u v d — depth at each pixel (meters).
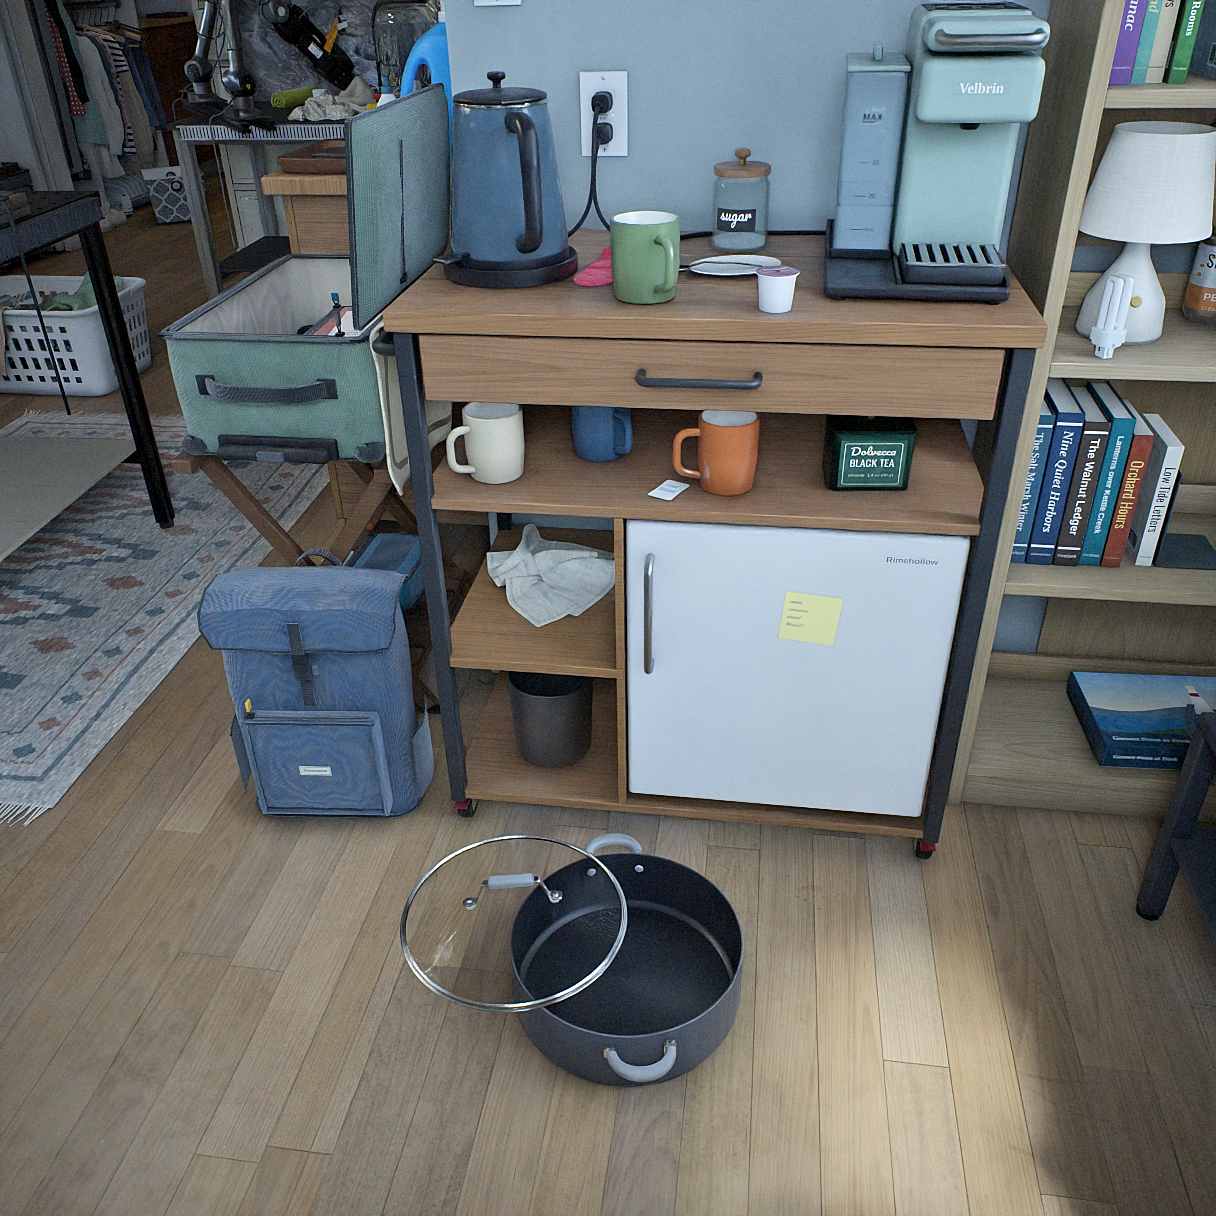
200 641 2.264
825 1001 1.460
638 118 1.579
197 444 1.740
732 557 1.422
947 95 1.164
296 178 2.100
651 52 1.531
